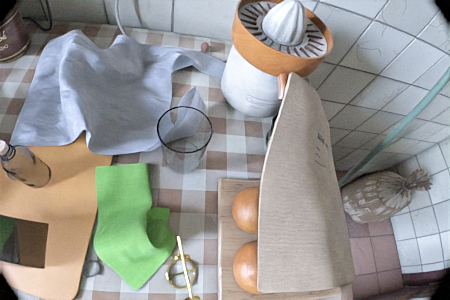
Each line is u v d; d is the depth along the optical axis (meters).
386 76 0.627
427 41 0.499
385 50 0.541
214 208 0.341
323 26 0.351
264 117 0.431
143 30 0.486
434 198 1.017
